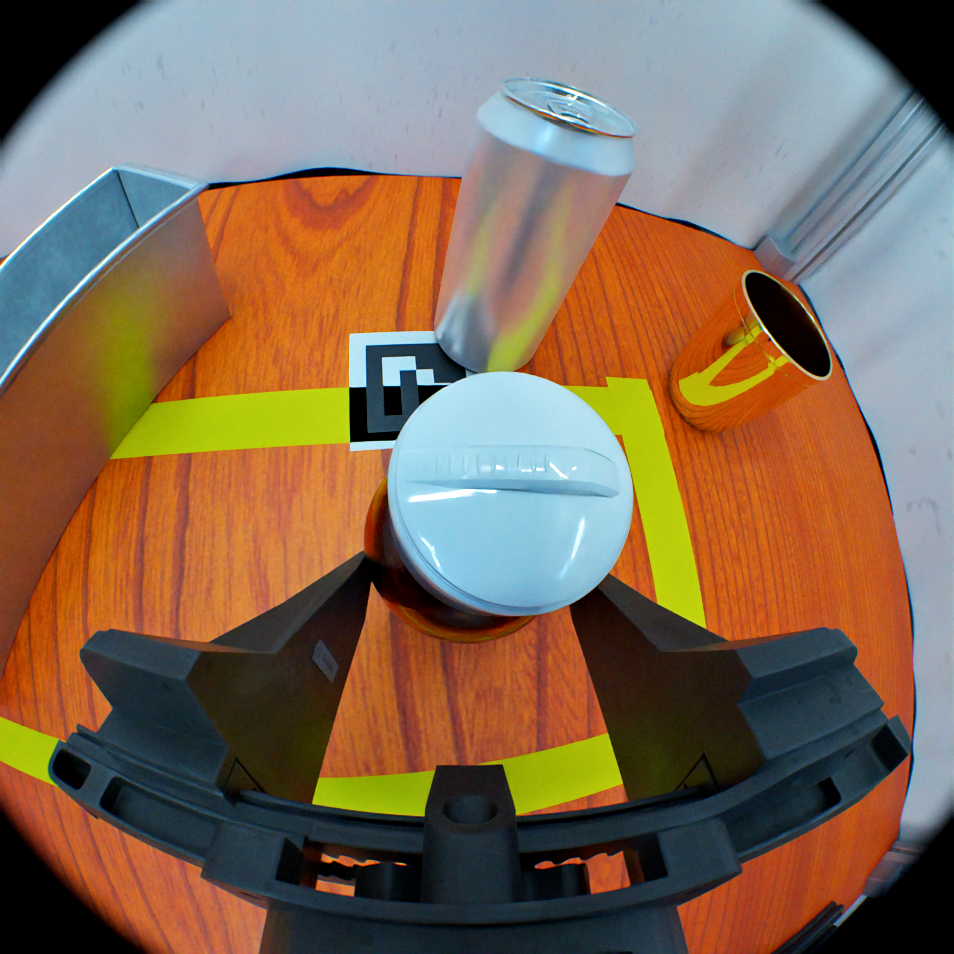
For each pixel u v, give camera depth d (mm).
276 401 209
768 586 235
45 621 133
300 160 277
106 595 152
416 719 170
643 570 220
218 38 133
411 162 293
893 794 188
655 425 256
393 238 270
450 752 167
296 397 213
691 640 71
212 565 174
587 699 189
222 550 177
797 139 239
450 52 194
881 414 324
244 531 183
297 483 197
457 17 165
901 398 292
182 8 95
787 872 154
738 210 352
